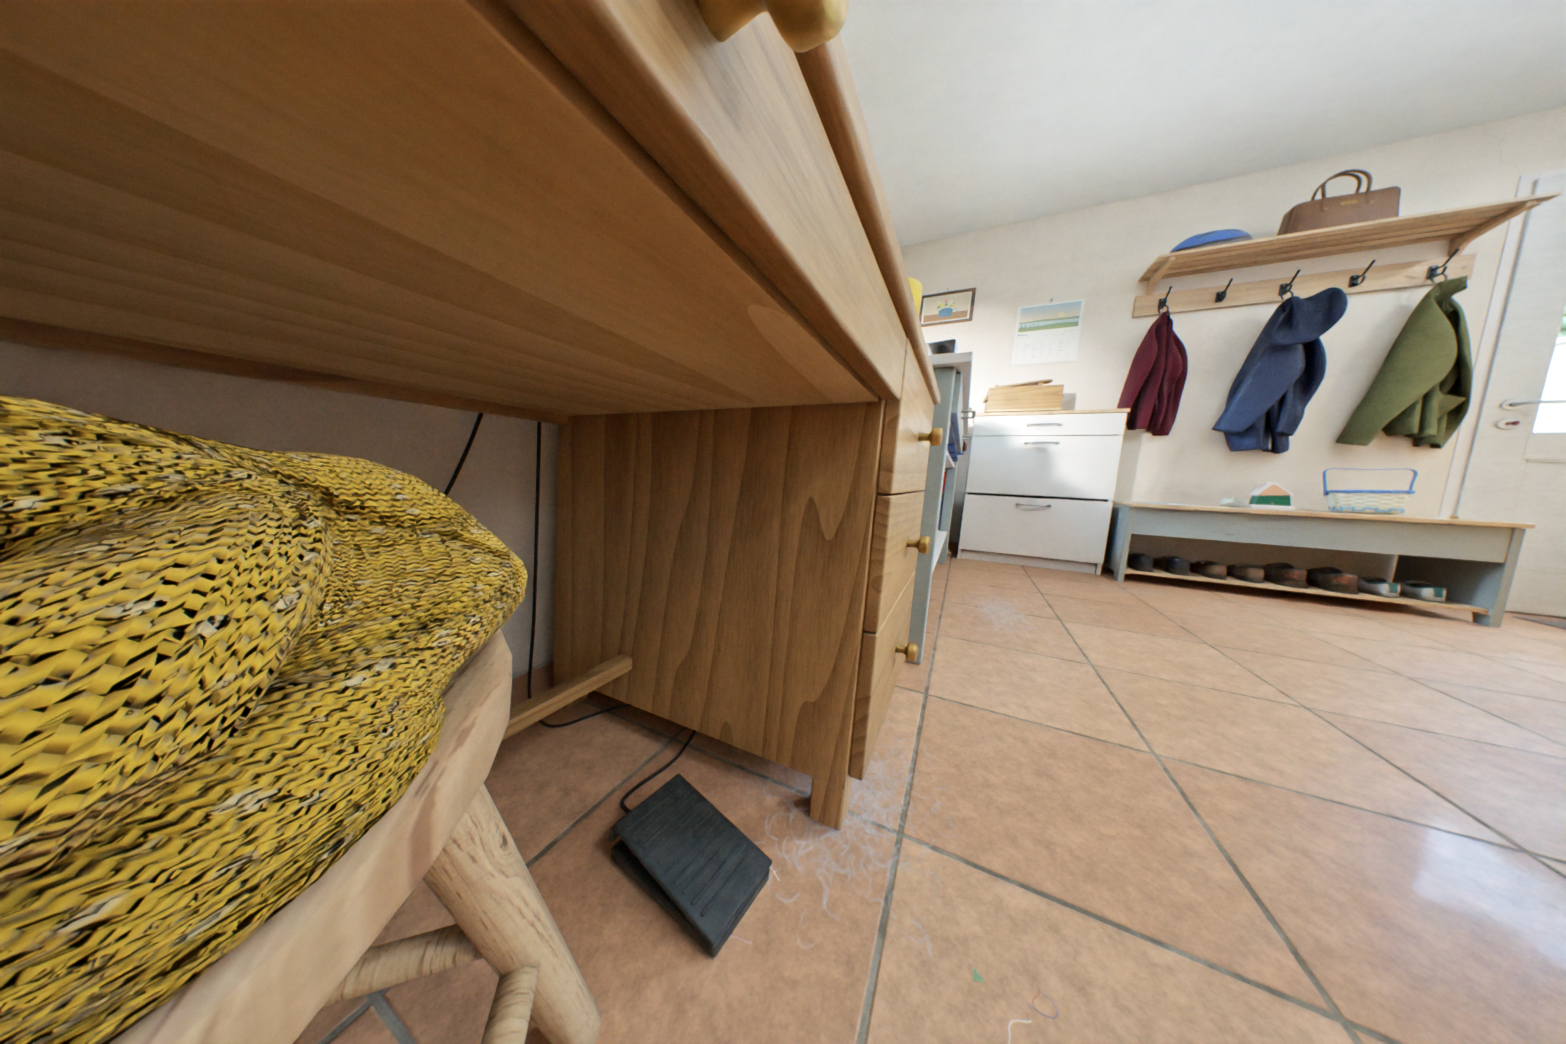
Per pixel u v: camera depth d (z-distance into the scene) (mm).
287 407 399
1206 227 1806
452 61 78
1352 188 1613
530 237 138
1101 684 805
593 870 388
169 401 340
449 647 83
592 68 79
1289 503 1587
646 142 96
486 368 327
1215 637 1099
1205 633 1128
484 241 141
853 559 416
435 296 190
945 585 1540
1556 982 330
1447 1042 290
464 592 93
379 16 71
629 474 553
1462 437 1525
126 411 323
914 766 549
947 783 521
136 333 271
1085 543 1851
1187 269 1788
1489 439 1491
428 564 104
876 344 272
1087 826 463
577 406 507
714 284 166
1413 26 1179
